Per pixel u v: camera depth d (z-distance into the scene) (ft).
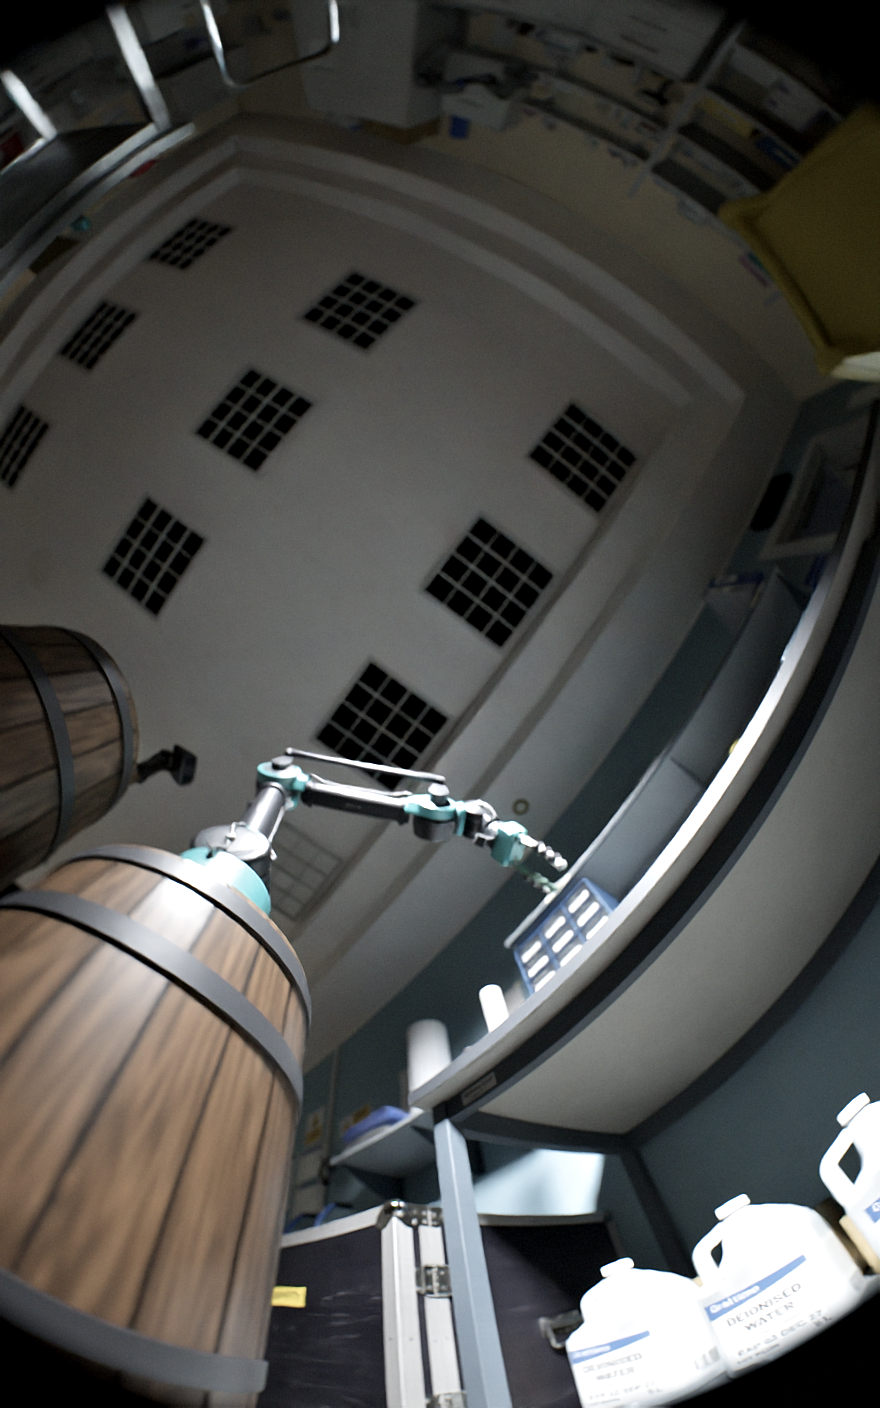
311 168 5.897
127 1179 0.330
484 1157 3.194
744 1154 1.421
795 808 1.926
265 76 0.978
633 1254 1.205
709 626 6.543
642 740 6.551
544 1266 1.051
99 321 6.776
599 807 6.487
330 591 8.027
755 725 1.909
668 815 4.620
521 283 7.145
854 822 1.993
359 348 7.328
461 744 7.819
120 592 7.676
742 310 5.677
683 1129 2.015
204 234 6.599
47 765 1.384
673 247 5.340
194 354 7.196
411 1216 1.303
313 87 3.054
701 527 6.911
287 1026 1.078
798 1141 1.169
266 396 7.439
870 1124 0.466
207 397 7.372
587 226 5.934
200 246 6.642
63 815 1.501
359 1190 3.785
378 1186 3.341
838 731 1.891
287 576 7.949
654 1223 1.301
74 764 1.575
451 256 7.152
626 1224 1.529
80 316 6.572
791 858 1.971
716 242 4.508
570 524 8.090
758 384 6.567
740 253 4.364
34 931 0.727
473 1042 4.992
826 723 1.877
